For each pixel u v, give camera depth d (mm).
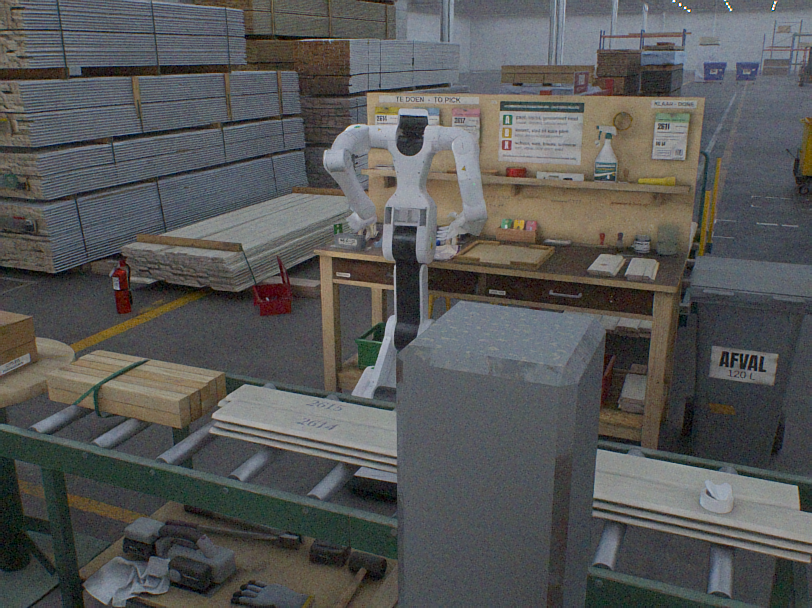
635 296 3290
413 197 3256
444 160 4096
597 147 3767
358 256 3737
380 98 4141
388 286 3750
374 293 4461
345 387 4040
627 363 4766
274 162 9434
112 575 2367
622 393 3601
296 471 3547
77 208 6680
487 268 3491
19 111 6165
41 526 2985
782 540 1613
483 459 166
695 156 3604
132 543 2423
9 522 2793
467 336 174
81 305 5931
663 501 1713
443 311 5750
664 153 3633
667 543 3011
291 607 2205
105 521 3172
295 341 5161
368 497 3335
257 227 6913
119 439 2196
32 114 6210
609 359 3806
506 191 4009
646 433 3437
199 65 8575
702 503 1692
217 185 8473
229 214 7478
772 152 14893
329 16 12298
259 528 2577
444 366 164
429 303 5216
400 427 174
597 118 3730
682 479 1801
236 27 8542
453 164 4082
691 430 3786
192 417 2244
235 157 8669
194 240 6186
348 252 3765
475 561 175
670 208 3712
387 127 3258
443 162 4101
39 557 2822
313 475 3512
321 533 1856
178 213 7900
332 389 4050
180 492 2009
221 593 2289
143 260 6180
